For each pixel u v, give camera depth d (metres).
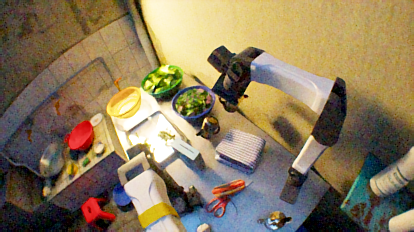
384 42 0.176
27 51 0.786
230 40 0.604
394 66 0.177
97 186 1.349
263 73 0.349
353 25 0.222
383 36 0.172
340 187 0.496
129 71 1.625
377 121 0.271
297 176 0.477
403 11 0.098
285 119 0.610
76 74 1.222
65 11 0.875
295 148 0.651
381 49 0.191
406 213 0.120
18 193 0.811
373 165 0.290
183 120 0.893
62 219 1.193
